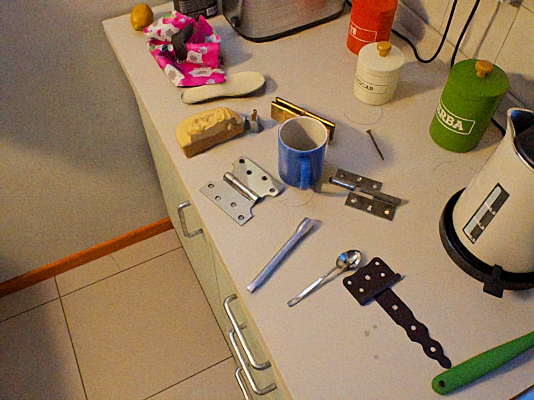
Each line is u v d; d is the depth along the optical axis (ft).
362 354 2.141
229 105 3.094
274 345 2.165
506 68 2.925
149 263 5.733
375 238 2.500
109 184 5.004
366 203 2.622
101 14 3.648
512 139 1.973
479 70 2.516
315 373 2.092
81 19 3.605
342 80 3.239
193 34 3.222
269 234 2.514
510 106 2.964
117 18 3.664
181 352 5.101
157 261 5.750
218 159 2.822
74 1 3.486
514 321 2.233
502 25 2.839
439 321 2.232
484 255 2.267
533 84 2.793
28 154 4.268
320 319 2.238
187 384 4.906
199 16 3.593
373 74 2.900
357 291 2.315
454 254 2.382
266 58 3.378
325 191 2.682
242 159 2.794
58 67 3.800
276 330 2.207
